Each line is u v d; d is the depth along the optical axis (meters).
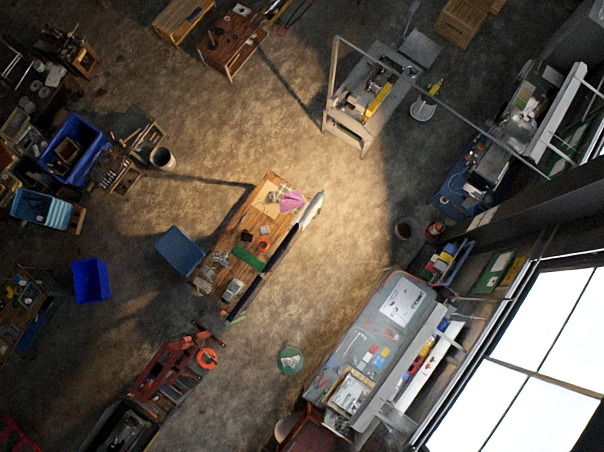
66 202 5.480
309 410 5.182
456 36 6.270
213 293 5.091
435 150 6.183
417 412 3.784
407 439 3.571
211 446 5.569
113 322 5.828
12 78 5.755
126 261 5.959
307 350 5.768
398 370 3.677
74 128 5.671
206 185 6.119
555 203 3.264
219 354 5.763
